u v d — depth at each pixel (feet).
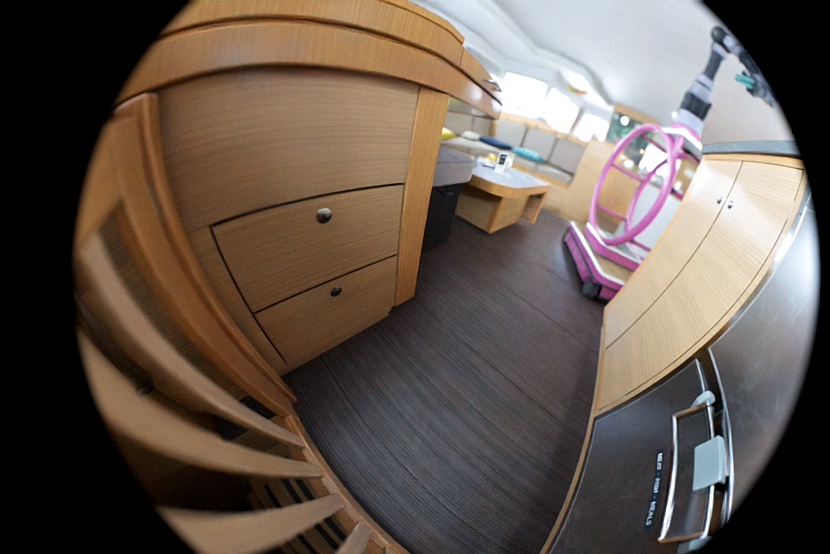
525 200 5.021
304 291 1.247
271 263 0.967
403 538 0.848
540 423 1.730
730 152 0.759
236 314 0.911
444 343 2.268
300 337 1.404
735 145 0.657
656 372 1.134
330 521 1.085
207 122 0.404
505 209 4.416
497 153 7.549
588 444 1.338
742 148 0.566
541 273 3.829
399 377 1.867
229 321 0.760
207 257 0.664
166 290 0.320
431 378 1.928
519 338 2.528
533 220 5.376
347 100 0.788
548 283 3.621
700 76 0.981
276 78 0.507
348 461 1.215
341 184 1.048
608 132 8.945
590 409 1.884
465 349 2.262
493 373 2.094
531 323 2.770
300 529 0.276
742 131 2.054
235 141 0.541
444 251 3.682
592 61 5.297
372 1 0.458
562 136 7.315
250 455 0.369
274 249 0.944
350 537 0.450
